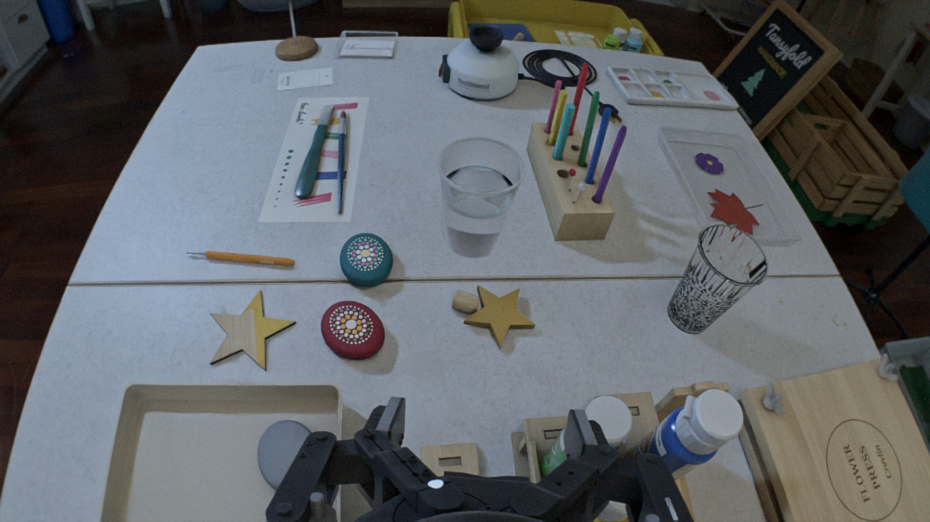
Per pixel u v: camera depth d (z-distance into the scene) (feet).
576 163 1.730
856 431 1.200
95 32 8.029
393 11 8.695
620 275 1.624
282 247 1.558
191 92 2.058
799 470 1.125
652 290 1.596
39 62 7.338
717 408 0.726
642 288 1.597
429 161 1.866
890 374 1.291
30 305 4.279
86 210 5.148
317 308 1.436
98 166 5.622
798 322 1.576
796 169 5.320
